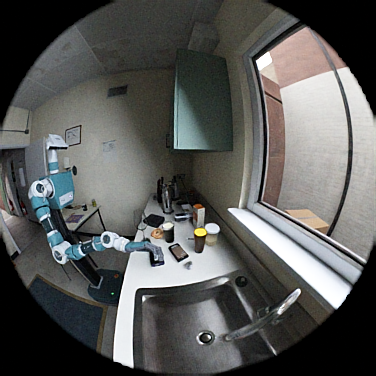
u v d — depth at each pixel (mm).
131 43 495
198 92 449
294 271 143
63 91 681
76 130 1006
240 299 234
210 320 223
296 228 245
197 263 448
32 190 162
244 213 488
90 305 351
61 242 245
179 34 489
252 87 369
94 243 296
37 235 699
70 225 727
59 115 813
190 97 449
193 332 168
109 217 1446
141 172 1421
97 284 520
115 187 1378
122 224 1521
